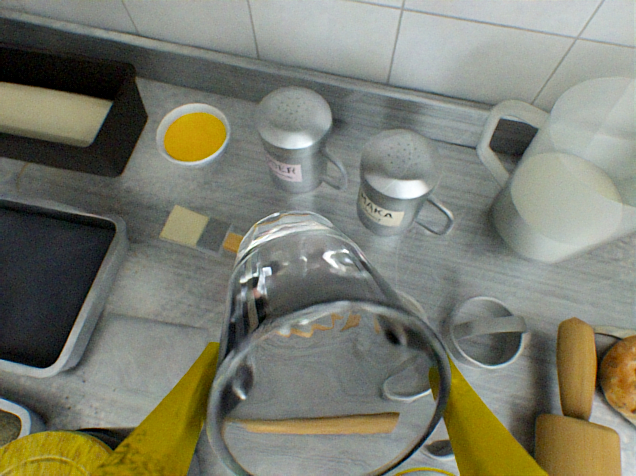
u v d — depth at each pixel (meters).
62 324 0.381
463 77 0.410
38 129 0.444
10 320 0.385
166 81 0.521
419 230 0.439
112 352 0.382
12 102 0.456
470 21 0.355
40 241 0.416
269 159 0.415
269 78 0.465
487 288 0.412
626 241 0.431
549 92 0.400
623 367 0.353
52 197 0.461
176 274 0.423
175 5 0.426
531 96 0.410
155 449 0.079
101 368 0.376
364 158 0.363
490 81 0.406
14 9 0.499
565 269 0.419
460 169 0.469
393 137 0.363
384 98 0.445
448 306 0.405
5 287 0.393
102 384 0.381
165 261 0.429
